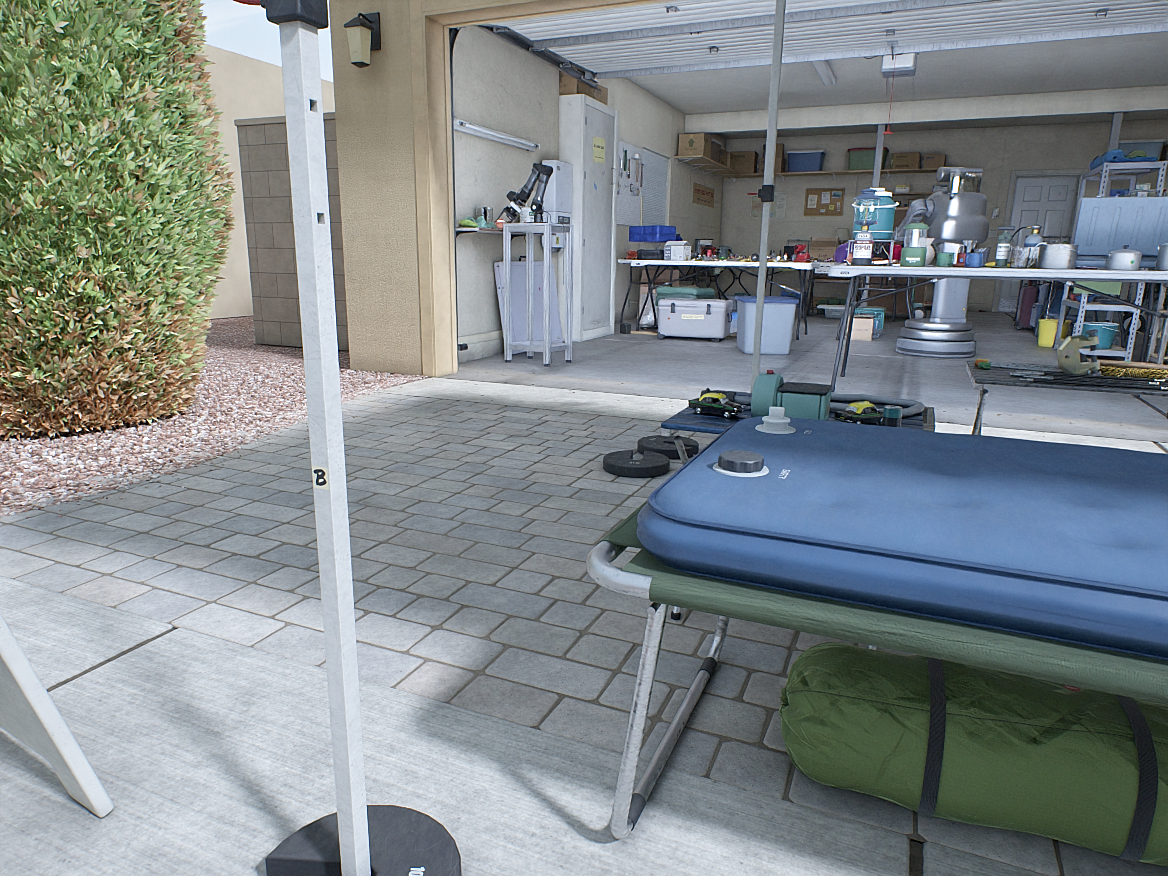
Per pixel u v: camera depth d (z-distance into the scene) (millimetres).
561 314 7034
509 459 2946
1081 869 994
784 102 9845
